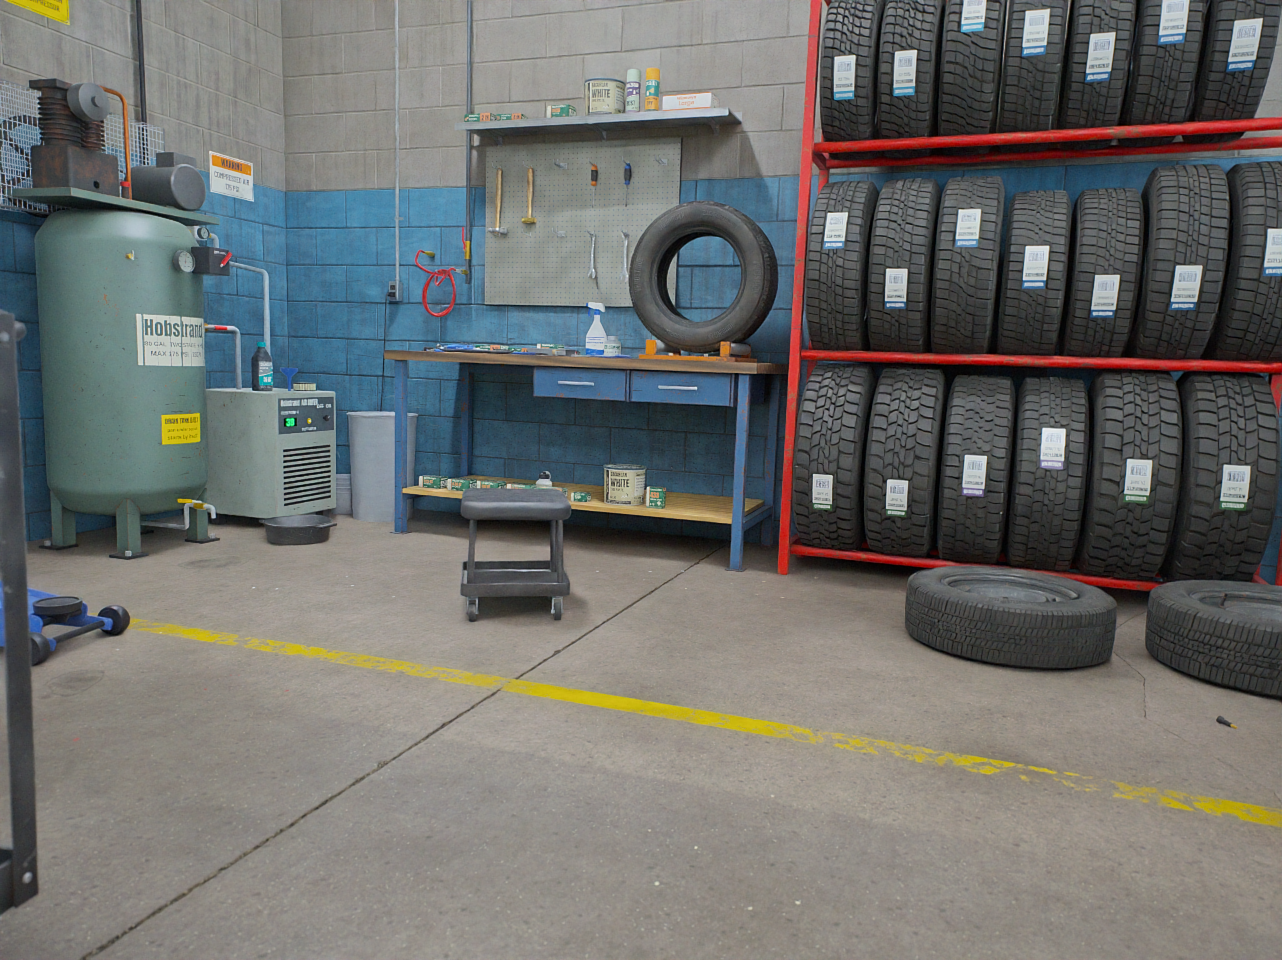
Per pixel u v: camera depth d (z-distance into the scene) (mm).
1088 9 3311
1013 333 3553
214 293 4994
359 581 3616
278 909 1496
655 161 4625
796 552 4009
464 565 3422
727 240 4123
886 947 1452
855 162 4043
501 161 4908
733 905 1545
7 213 3948
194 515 4208
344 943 1416
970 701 2539
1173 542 3430
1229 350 3359
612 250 4750
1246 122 3304
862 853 1725
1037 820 1882
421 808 1835
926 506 3613
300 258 5430
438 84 5009
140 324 3799
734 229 4078
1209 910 1595
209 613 3120
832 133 3765
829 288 3668
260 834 1721
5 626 1169
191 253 3876
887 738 2263
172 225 3913
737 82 4470
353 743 2127
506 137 4908
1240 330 3279
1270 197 3187
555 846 1709
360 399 5395
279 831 1741
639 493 4296
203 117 4843
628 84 4424
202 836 1710
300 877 1586
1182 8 3211
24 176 3774
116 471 3826
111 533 4369
